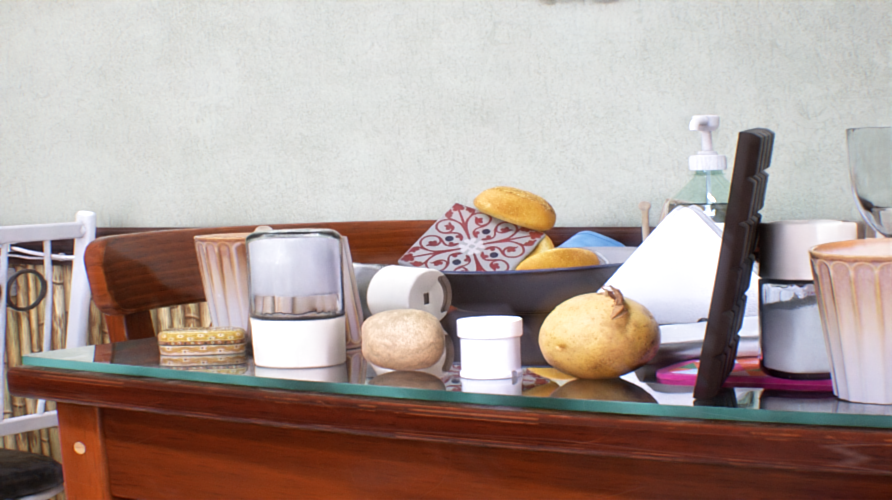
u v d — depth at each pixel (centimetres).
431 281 116.9
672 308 112.3
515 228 129.2
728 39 145.3
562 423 77.0
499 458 82.6
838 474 71.6
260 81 178.6
